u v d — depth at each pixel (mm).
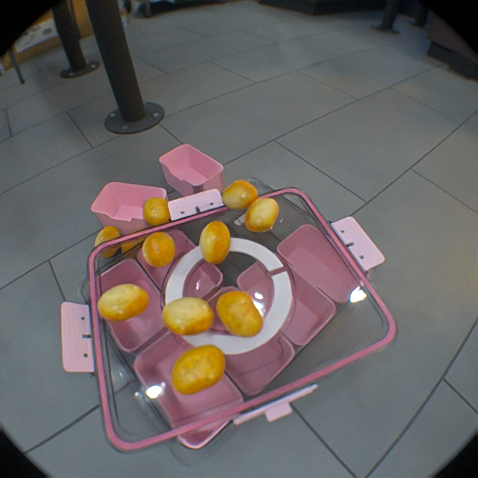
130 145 705
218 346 318
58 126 784
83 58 1033
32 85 1017
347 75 978
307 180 617
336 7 1633
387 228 533
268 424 340
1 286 458
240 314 297
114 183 523
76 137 740
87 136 740
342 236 404
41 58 1255
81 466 302
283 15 1565
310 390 278
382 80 964
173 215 438
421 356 385
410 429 327
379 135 730
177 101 846
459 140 734
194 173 631
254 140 710
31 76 1092
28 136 761
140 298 322
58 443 316
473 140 739
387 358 386
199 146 696
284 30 1340
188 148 598
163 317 309
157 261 345
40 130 777
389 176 627
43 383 364
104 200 518
